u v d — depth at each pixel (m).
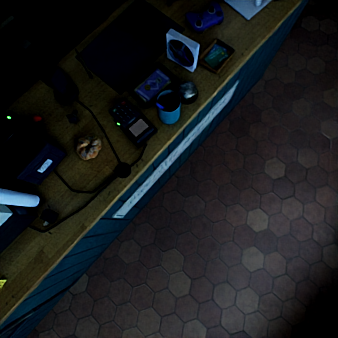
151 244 1.676
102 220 0.957
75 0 1.842
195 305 1.583
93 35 0.939
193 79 0.887
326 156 1.782
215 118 1.454
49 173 0.813
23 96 0.888
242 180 1.757
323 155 1.784
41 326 1.577
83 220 0.784
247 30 0.928
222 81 0.883
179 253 1.657
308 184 1.740
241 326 1.549
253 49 0.909
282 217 1.693
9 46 1.831
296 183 1.746
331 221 1.679
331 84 1.909
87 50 0.921
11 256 0.764
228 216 1.703
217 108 1.216
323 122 1.841
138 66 0.901
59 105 0.877
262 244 1.657
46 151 0.724
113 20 0.953
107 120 0.859
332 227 1.671
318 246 1.645
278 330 1.539
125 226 1.602
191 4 0.961
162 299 1.595
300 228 1.674
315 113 1.858
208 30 0.932
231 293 1.593
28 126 0.727
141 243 1.677
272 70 1.949
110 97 0.879
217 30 0.931
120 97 0.878
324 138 1.812
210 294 1.595
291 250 1.644
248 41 0.917
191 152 1.657
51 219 0.753
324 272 1.608
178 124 0.850
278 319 1.553
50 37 1.898
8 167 0.699
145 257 1.656
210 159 1.797
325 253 1.634
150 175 1.067
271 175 1.760
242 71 1.116
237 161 1.789
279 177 1.756
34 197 0.760
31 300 0.942
